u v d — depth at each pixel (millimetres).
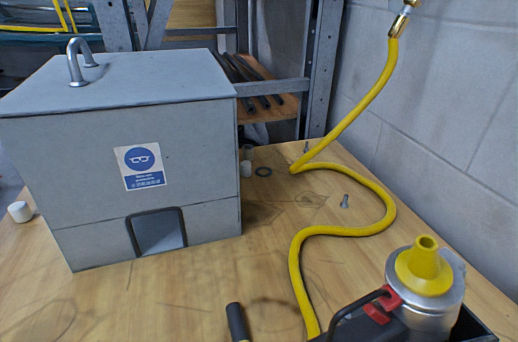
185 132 367
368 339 262
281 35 1115
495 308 396
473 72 432
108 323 373
